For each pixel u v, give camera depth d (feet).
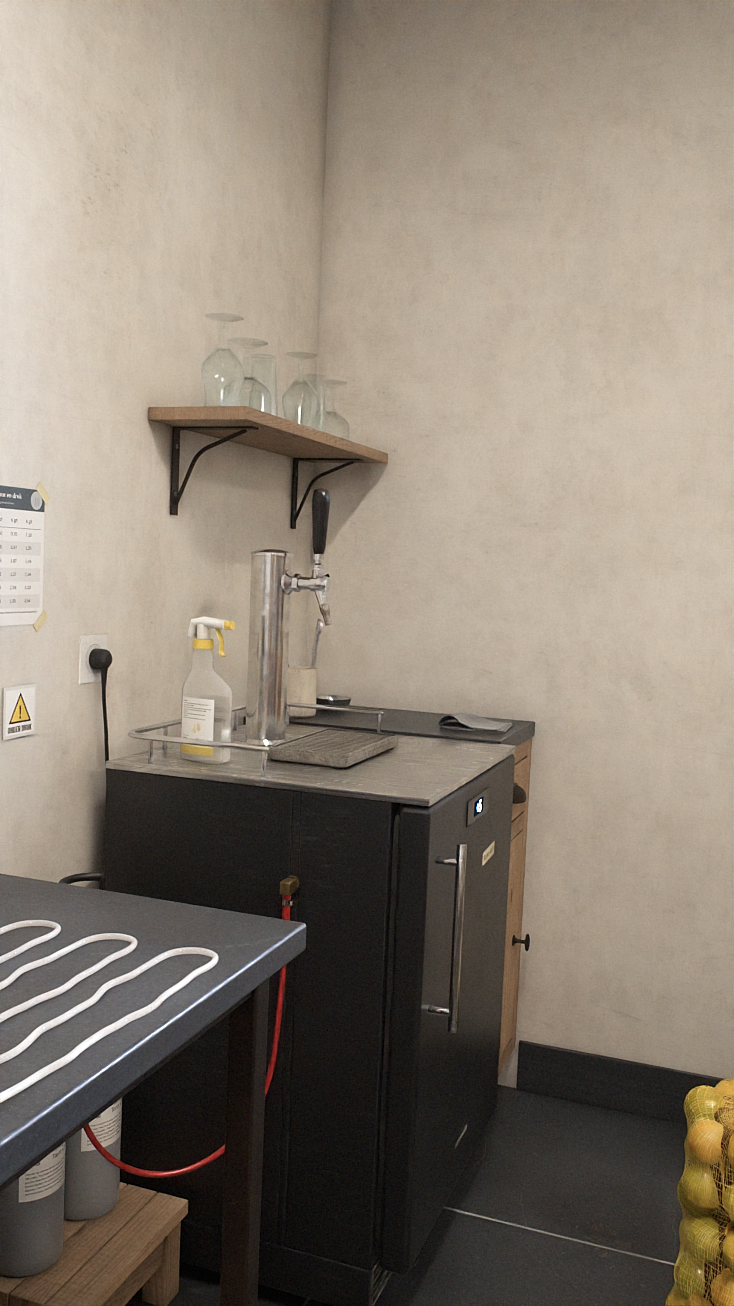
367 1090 5.765
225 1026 6.035
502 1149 7.805
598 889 8.431
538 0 8.207
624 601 8.241
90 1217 5.867
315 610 9.106
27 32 5.411
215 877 6.004
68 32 5.707
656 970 8.315
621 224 8.094
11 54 5.314
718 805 8.092
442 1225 6.870
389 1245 5.772
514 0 8.268
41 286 5.639
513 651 8.553
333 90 8.796
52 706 5.961
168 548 6.981
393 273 8.712
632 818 8.312
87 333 6.032
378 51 8.651
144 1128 6.254
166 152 6.654
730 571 7.971
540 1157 7.720
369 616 8.946
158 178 6.591
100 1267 5.499
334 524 9.005
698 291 7.937
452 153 8.495
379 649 8.932
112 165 6.146
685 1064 8.281
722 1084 6.197
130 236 6.356
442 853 5.839
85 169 5.918
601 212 8.138
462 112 8.450
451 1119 6.405
